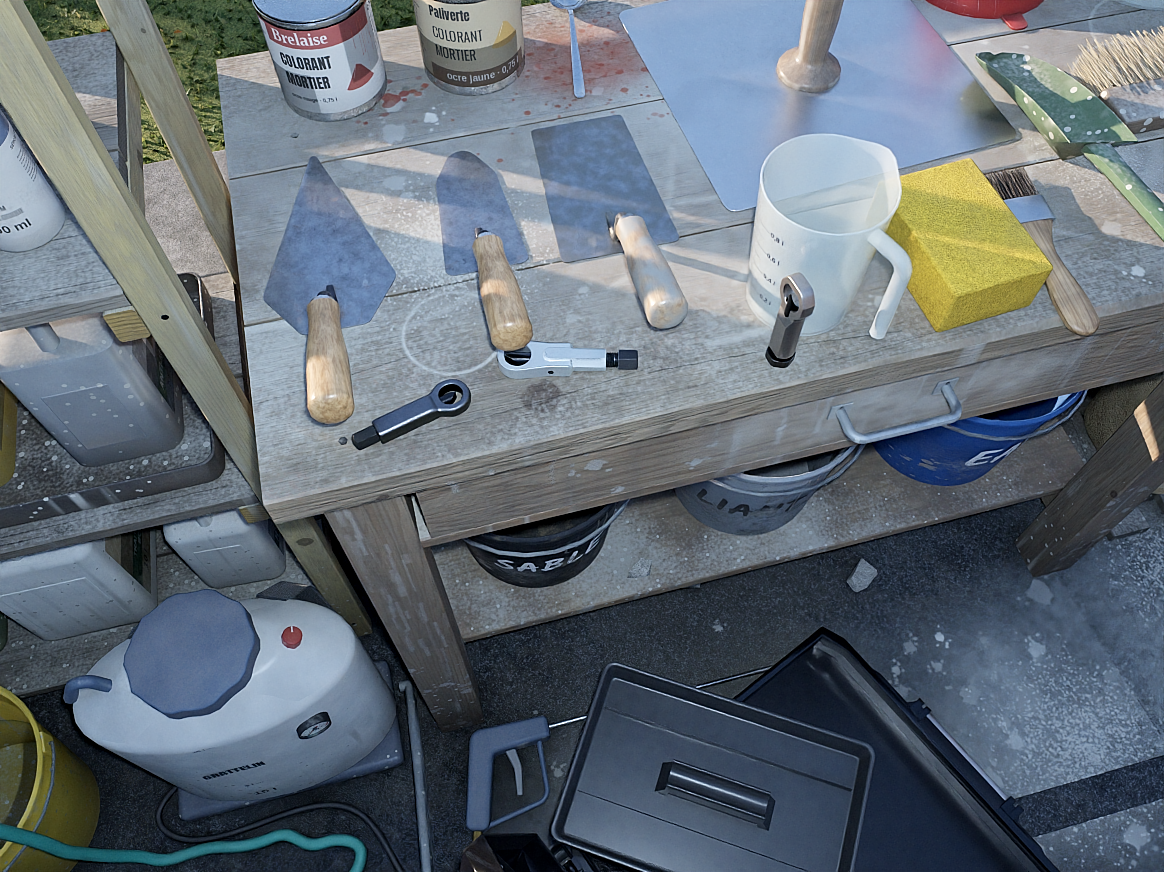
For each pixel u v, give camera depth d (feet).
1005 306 2.805
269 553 4.814
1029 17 3.532
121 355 3.373
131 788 4.859
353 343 2.809
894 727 4.744
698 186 3.116
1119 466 4.476
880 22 3.513
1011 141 3.210
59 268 2.746
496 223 3.033
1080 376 3.321
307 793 4.842
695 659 5.176
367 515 2.837
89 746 4.965
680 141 3.219
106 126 3.038
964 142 3.200
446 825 4.762
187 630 3.728
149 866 4.676
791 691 4.845
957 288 2.668
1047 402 4.654
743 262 2.953
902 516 4.871
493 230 3.019
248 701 3.787
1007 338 2.832
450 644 3.921
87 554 4.272
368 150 3.209
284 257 2.969
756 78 3.365
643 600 5.346
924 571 5.423
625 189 3.104
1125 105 3.148
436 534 3.078
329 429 2.662
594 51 3.452
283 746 4.088
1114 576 5.401
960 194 2.846
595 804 3.855
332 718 4.148
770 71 3.383
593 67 3.408
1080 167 3.148
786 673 4.890
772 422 3.021
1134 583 5.379
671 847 3.770
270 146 3.220
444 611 3.619
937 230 2.776
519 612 4.627
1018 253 2.730
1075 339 2.950
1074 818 4.753
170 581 5.069
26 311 2.678
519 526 4.842
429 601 3.494
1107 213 3.046
